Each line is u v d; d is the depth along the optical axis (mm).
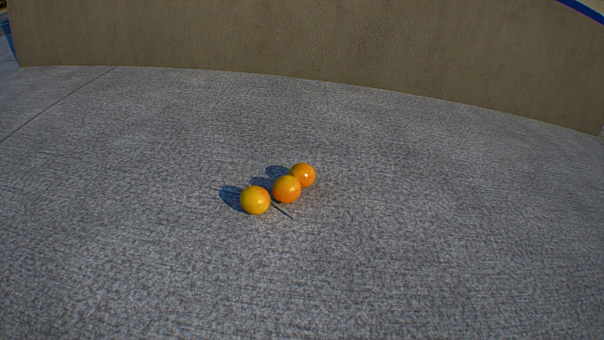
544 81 1477
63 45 1586
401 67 1563
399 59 1536
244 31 1513
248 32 1516
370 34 1468
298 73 1646
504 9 1270
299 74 1649
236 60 1623
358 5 1378
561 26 1248
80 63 1669
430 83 1600
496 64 1470
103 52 1619
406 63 1545
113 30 1527
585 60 1332
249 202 720
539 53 1379
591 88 1432
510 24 1314
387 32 1450
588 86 1430
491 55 1443
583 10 1148
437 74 1561
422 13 1362
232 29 1509
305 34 1501
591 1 1097
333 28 1468
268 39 1534
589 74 1380
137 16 1473
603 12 1110
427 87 1618
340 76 1635
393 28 1433
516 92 1554
